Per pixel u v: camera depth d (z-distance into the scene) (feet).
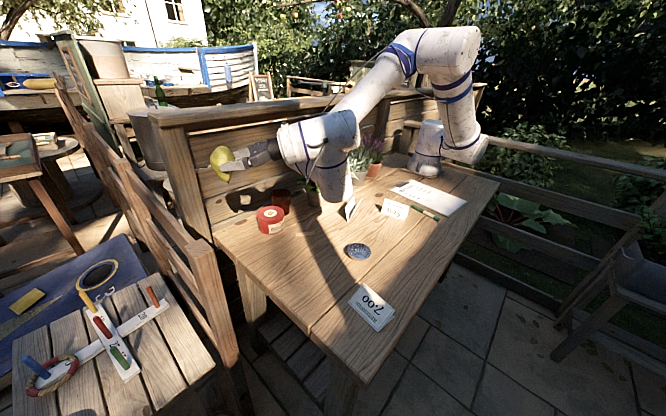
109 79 5.927
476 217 3.415
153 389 2.518
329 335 1.844
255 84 17.537
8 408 3.381
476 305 5.242
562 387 3.953
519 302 5.378
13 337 3.737
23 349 2.785
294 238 2.817
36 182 4.474
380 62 2.698
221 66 15.173
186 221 2.788
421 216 3.366
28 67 12.684
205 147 2.765
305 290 2.192
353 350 1.757
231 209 3.370
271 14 60.379
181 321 3.166
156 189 6.151
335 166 2.018
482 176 5.182
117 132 6.254
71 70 6.893
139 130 5.726
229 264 3.803
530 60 14.717
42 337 2.909
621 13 11.722
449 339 4.556
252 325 3.670
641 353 3.764
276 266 2.426
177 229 2.062
